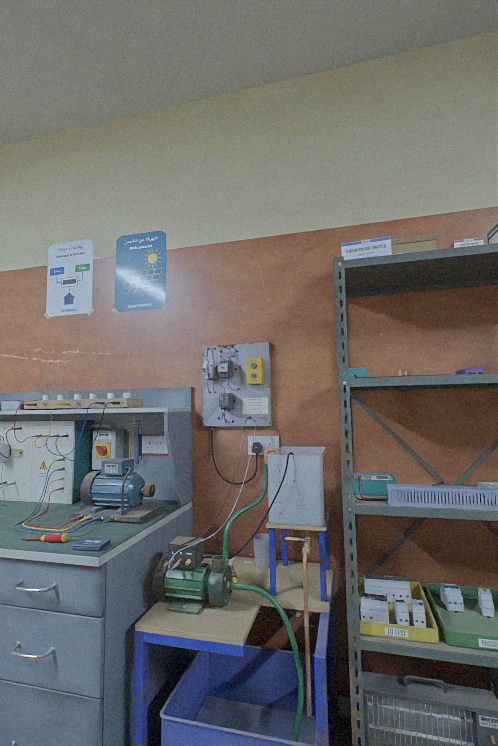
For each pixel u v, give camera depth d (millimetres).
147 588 1374
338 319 1308
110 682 1149
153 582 1282
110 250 2041
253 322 1801
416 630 1186
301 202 1797
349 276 1489
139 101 1992
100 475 1569
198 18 1574
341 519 1621
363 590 1512
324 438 1670
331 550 1619
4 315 2181
